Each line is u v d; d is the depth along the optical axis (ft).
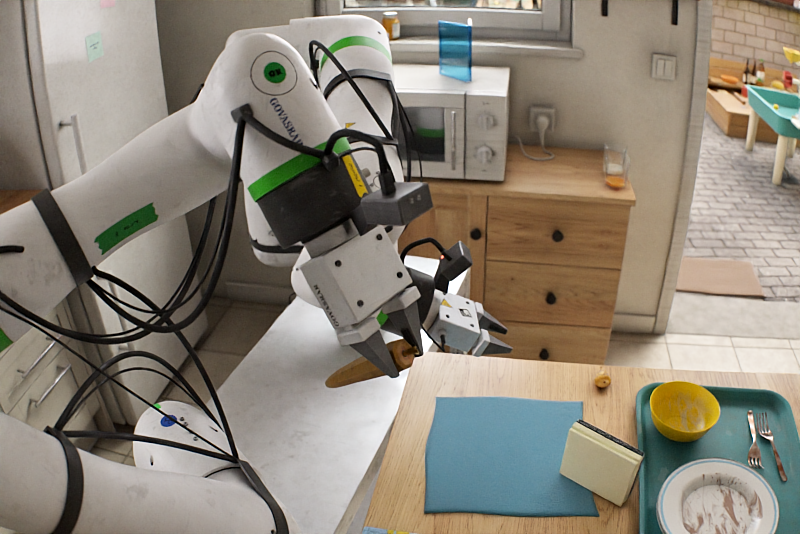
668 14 5.853
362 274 1.908
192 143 2.038
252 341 7.986
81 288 5.529
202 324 7.857
